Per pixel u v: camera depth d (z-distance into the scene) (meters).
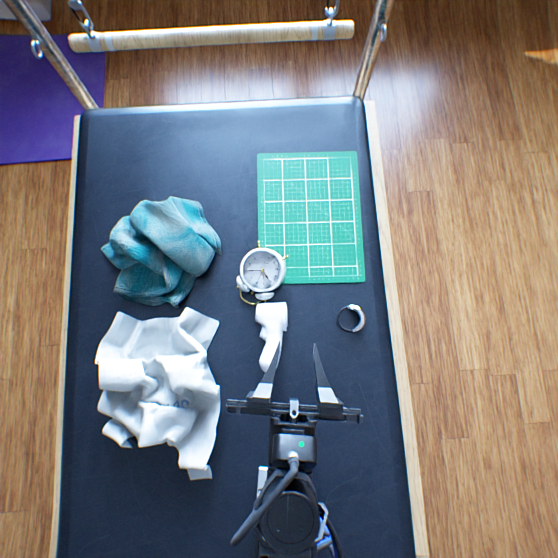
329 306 0.805
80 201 0.857
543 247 1.508
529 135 1.609
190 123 0.894
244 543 0.714
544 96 1.647
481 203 1.546
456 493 1.327
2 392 1.403
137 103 1.646
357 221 0.841
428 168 1.579
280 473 0.462
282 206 0.849
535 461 1.347
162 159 0.876
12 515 1.319
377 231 0.846
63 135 1.605
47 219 1.540
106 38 0.783
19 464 1.352
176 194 0.858
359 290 0.812
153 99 1.650
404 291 1.474
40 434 1.373
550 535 1.300
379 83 1.662
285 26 0.785
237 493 0.732
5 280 1.489
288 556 0.455
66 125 1.615
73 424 0.759
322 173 0.865
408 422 0.820
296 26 0.786
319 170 0.866
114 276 0.820
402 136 1.609
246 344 0.789
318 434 0.753
